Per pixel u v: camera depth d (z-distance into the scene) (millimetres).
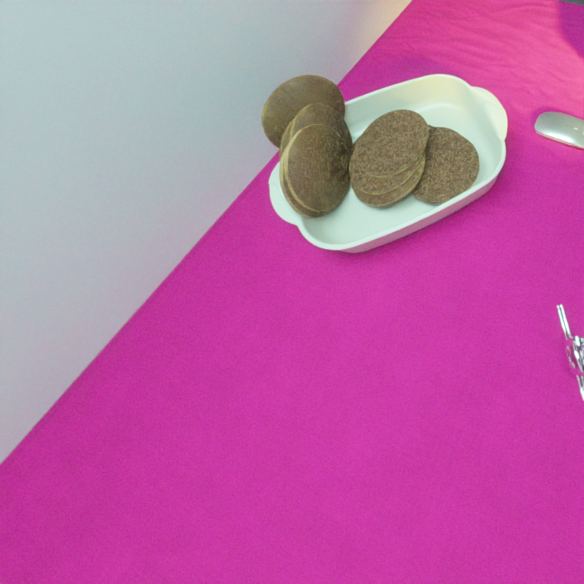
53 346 353
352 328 409
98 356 394
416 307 422
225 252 465
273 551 304
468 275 445
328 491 326
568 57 705
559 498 322
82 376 383
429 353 393
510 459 338
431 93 602
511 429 352
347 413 361
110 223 370
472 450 343
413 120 525
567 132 557
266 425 356
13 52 274
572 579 293
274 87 524
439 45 732
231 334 406
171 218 431
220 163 474
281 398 369
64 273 345
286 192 407
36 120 297
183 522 315
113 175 361
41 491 328
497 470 334
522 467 335
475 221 489
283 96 447
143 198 394
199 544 307
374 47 729
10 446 343
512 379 377
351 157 521
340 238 467
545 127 570
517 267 450
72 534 311
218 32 422
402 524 313
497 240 472
